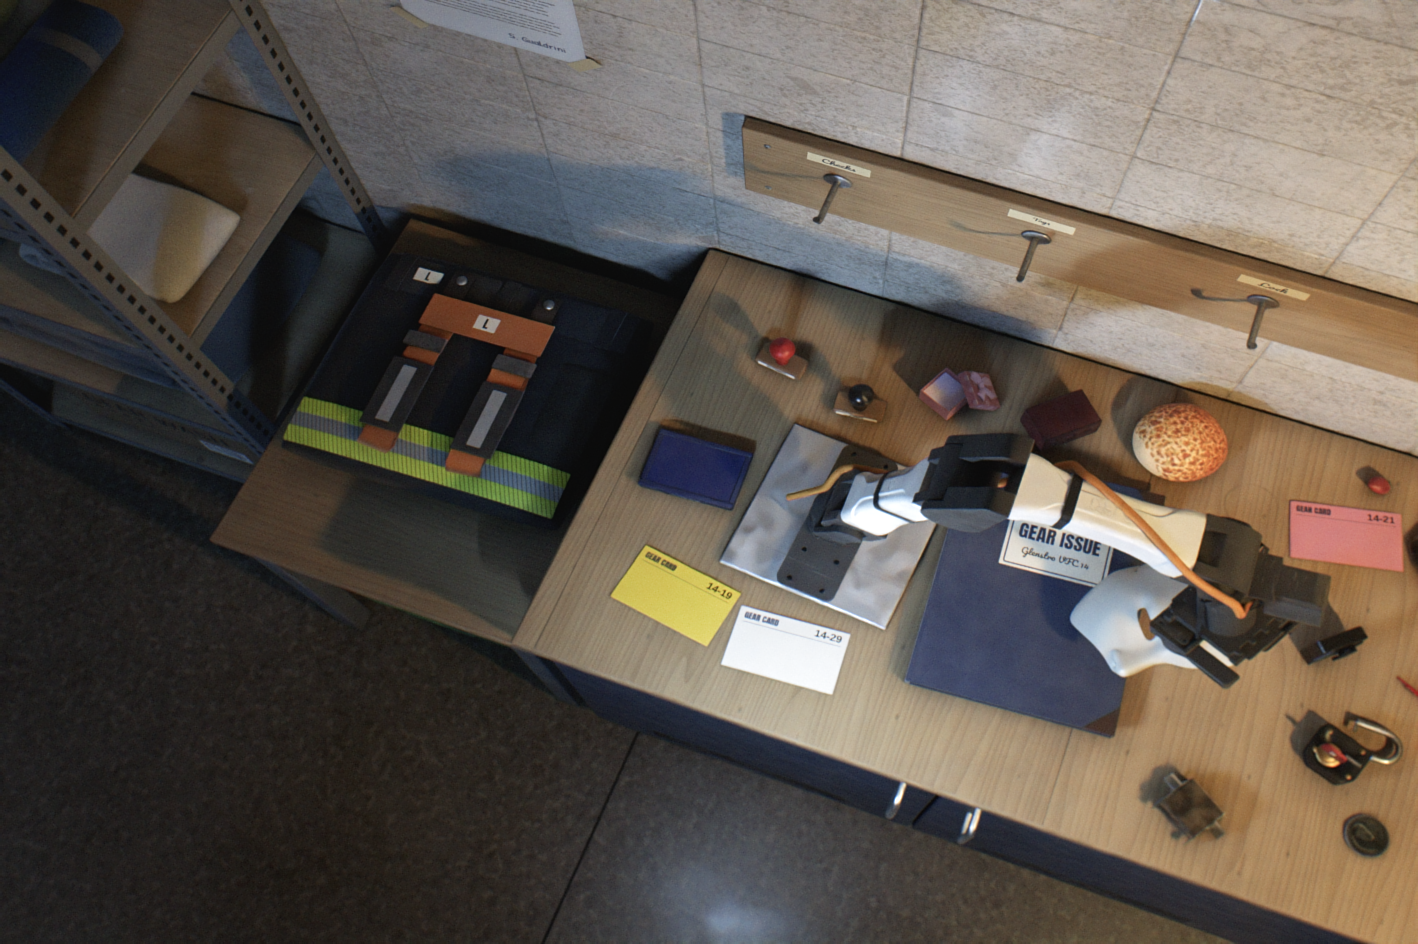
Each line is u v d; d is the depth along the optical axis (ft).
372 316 7.707
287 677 9.267
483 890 8.660
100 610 9.477
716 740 7.867
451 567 7.339
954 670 6.365
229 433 8.365
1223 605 5.635
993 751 6.269
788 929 8.555
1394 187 5.136
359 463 7.353
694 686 6.404
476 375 7.521
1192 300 6.172
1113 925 8.563
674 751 9.044
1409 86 4.629
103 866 8.727
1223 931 7.948
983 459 5.538
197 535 9.721
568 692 8.699
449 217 8.348
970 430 6.987
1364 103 4.777
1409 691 6.389
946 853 8.756
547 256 8.383
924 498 5.621
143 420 9.441
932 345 7.207
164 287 7.208
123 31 6.386
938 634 6.441
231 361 8.391
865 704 6.365
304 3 6.608
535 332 7.582
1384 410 6.645
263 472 7.586
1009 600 6.515
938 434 6.978
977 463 5.599
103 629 9.417
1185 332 6.612
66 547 9.682
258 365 8.560
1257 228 5.651
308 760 9.021
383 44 6.709
